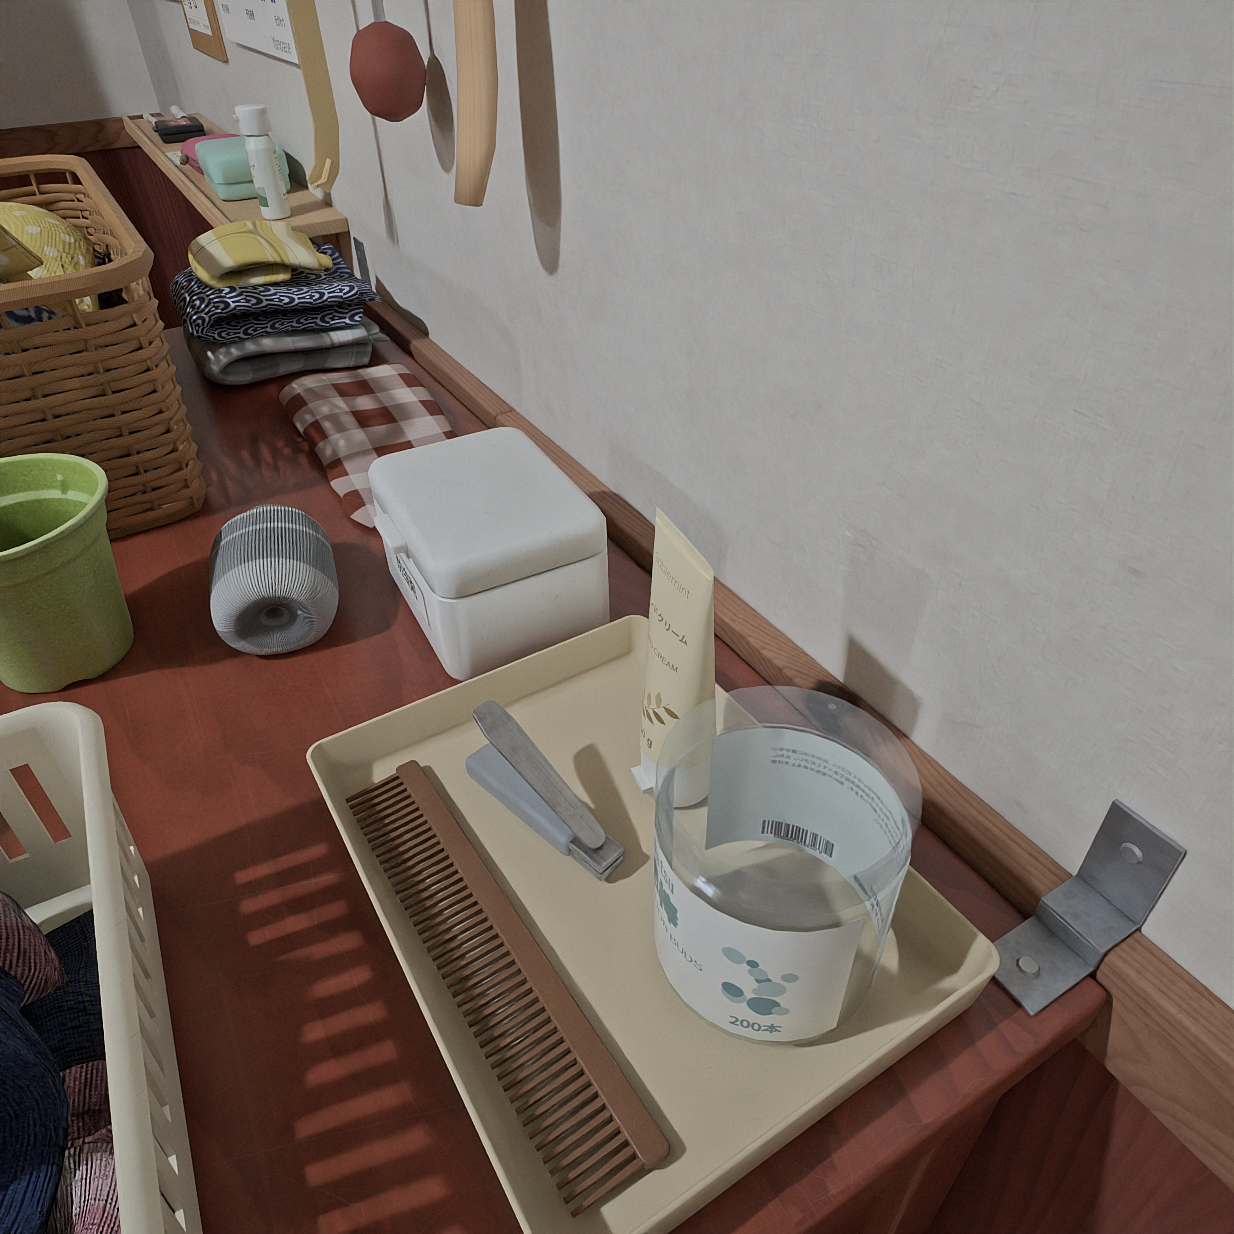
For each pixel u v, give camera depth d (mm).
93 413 474
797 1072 268
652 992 289
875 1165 249
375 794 352
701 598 277
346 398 617
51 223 587
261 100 972
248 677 420
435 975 296
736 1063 270
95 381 463
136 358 470
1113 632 265
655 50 359
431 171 612
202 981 298
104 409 477
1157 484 238
